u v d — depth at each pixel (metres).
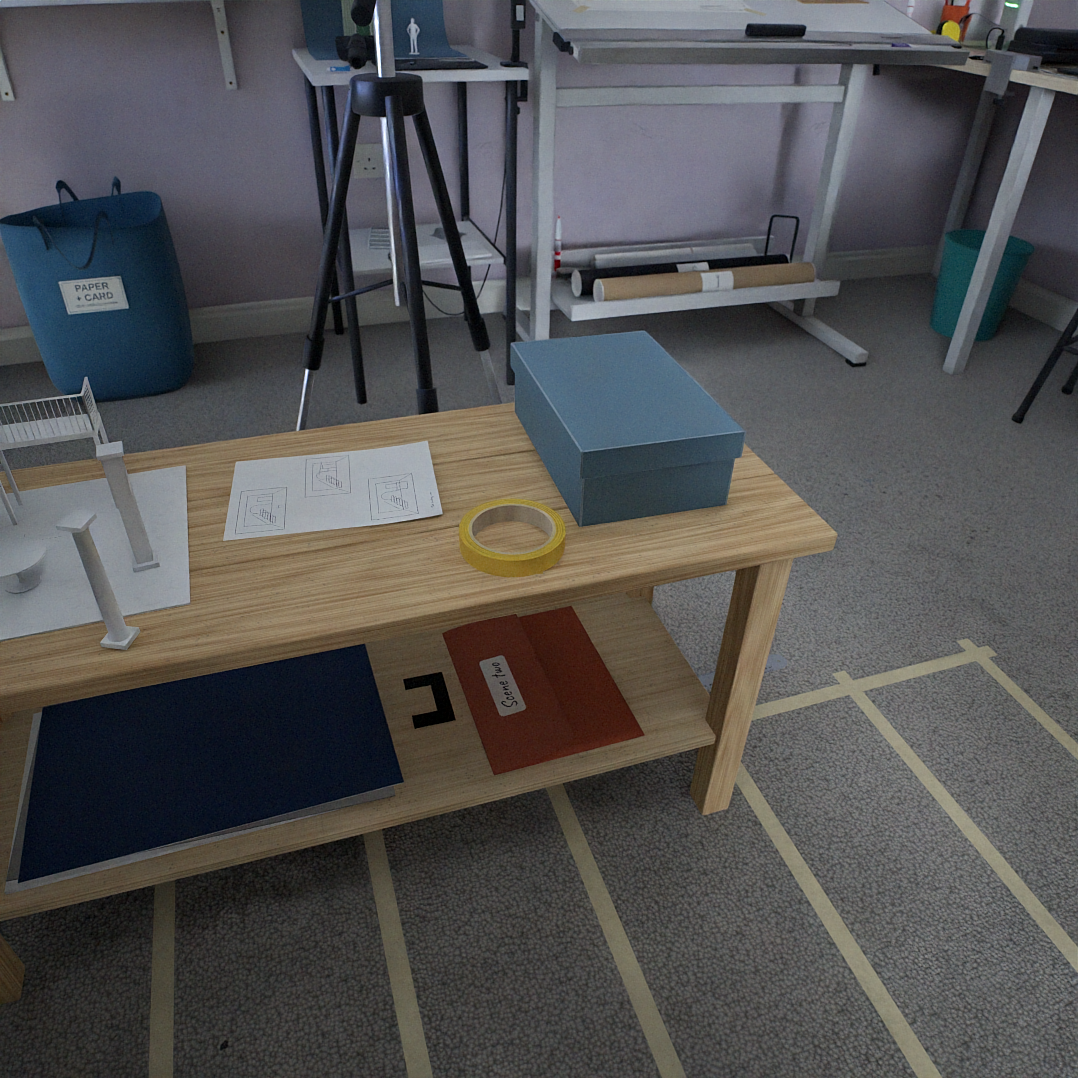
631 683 1.065
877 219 2.756
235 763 0.937
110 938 0.924
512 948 0.930
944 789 1.117
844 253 2.785
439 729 0.996
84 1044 0.831
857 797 1.106
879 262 2.842
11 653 0.649
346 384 2.087
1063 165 2.416
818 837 1.055
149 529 0.786
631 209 2.470
